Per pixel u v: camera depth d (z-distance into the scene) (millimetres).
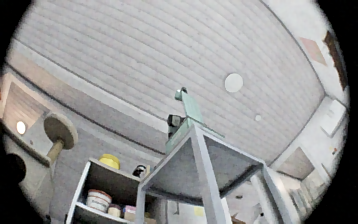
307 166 3672
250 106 2378
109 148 3341
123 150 3441
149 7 1669
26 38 1579
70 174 3009
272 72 2117
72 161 3045
